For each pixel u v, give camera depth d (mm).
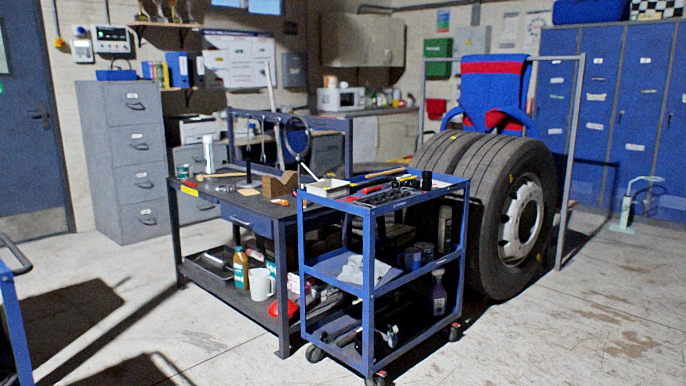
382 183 2420
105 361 2390
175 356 2429
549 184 3075
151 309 2901
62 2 3833
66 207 4156
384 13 6457
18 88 3783
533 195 2868
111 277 3344
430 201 2786
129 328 2691
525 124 3359
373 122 5837
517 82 3318
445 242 2435
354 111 5703
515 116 3352
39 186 4011
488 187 2580
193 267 3058
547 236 3199
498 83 3410
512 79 3344
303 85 5595
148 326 2711
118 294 3094
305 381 2232
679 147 4103
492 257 2678
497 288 2806
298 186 2534
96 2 4005
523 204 2801
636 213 4436
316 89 5862
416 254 2211
